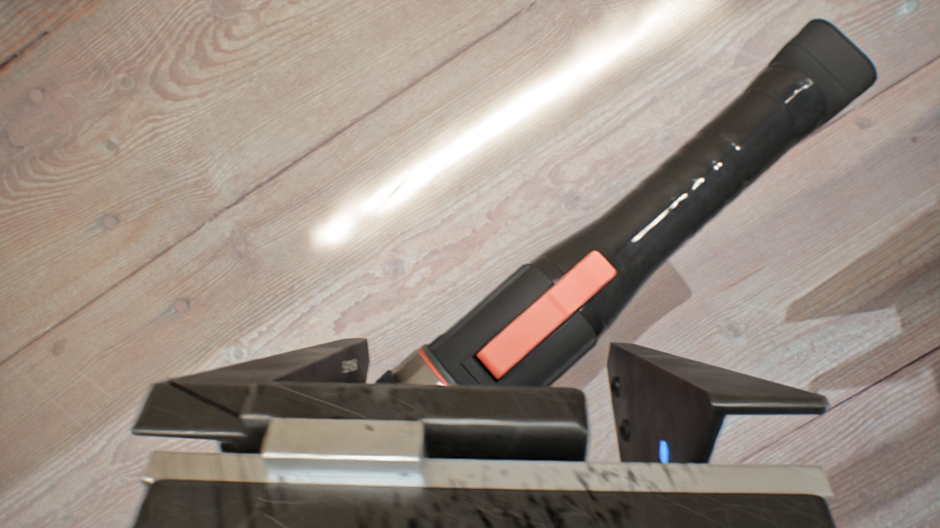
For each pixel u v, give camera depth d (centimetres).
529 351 20.2
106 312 46.0
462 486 10.0
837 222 42.2
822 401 11.0
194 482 10.0
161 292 45.5
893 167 41.6
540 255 21.0
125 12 43.0
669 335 43.9
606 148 42.4
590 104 42.1
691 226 20.7
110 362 46.5
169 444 47.1
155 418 10.9
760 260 42.9
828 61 20.5
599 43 41.6
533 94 42.2
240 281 45.1
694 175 20.5
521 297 19.7
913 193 41.7
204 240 44.9
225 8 42.6
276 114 43.4
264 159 43.8
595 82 41.9
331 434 10.1
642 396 16.0
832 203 42.1
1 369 47.1
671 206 20.4
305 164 43.7
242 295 45.2
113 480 47.8
